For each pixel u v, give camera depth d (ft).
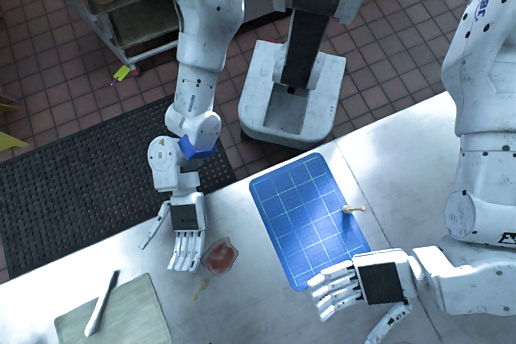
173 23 4.962
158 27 4.948
